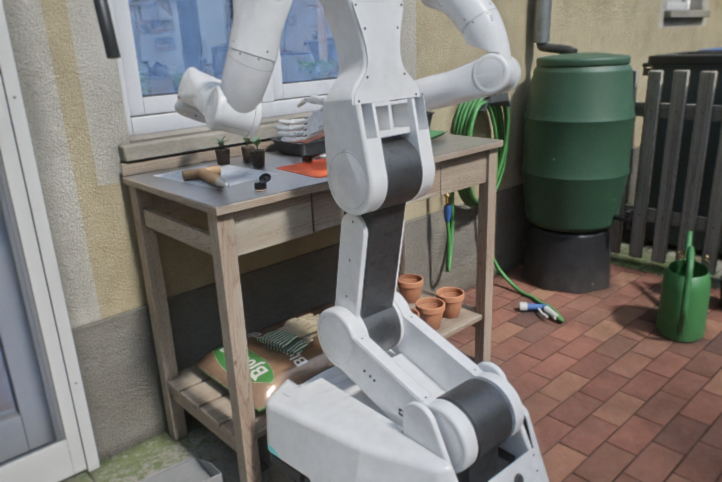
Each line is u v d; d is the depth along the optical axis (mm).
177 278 1937
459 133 2648
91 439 1817
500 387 1354
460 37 2617
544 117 2747
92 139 1671
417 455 1272
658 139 3328
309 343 1875
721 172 2821
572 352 2407
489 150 2054
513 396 1351
